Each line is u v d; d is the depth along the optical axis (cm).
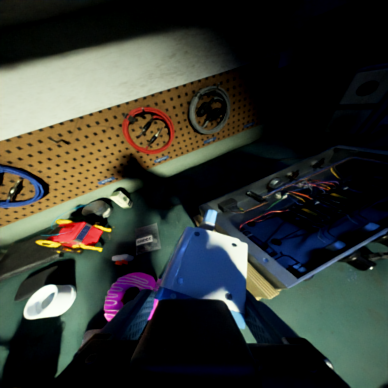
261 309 7.8
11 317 29.8
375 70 33.8
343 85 40.5
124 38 29.6
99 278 31.9
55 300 26.5
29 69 27.3
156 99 38.0
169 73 36.8
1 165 33.1
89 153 40.3
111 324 6.8
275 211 21.5
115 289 26.2
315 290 21.9
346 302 20.1
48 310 25.6
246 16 35.3
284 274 12.6
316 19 38.3
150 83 36.5
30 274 37.4
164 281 9.0
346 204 19.9
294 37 43.5
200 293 8.6
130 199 53.8
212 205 22.8
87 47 28.4
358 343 17.3
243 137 63.8
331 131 47.3
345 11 34.4
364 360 16.3
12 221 44.5
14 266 39.5
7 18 21.2
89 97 33.6
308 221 19.3
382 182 21.3
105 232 43.0
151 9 28.5
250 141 67.5
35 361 23.3
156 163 51.9
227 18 34.1
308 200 21.9
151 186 57.6
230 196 23.1
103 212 47.0
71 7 22.8
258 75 43.5
